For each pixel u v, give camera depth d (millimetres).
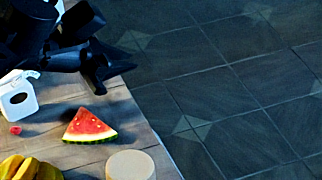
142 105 2313
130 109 1385
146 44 2536
